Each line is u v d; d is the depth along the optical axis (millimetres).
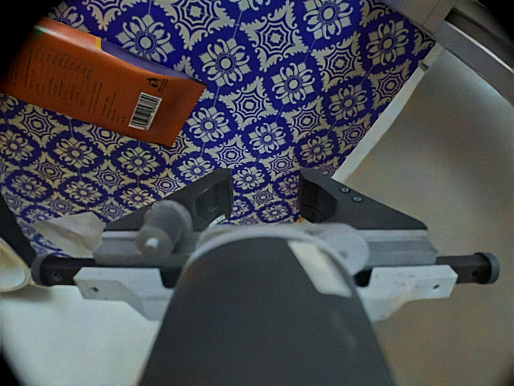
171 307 57
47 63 147
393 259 91
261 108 236
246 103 230
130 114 193
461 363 183
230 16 171
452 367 190
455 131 202
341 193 130
